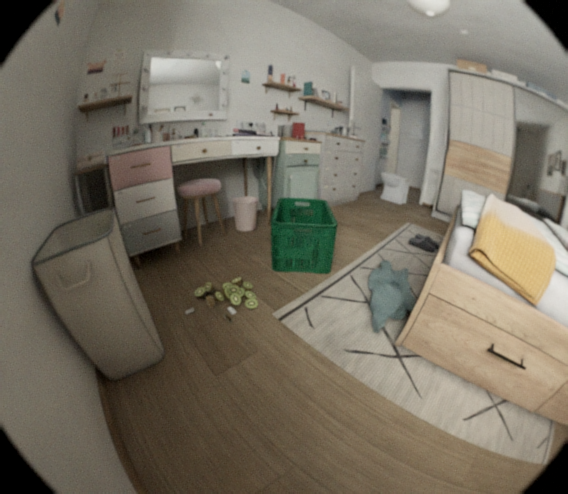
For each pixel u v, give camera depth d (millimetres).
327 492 263
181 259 1283
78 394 255
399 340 707
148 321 588
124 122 1024
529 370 269
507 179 1493
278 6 1224
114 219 530
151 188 1006
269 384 599
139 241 1055
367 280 1140
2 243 128
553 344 201
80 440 133
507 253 376
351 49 2172
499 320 389
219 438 407
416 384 549
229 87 1464
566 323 179
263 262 1297
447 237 740
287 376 630
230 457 356
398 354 683
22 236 226
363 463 335
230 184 1898
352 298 1002
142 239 1065
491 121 1386
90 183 1009
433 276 555
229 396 544
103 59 627
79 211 871
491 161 1598
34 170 289
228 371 631
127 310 480
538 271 287
